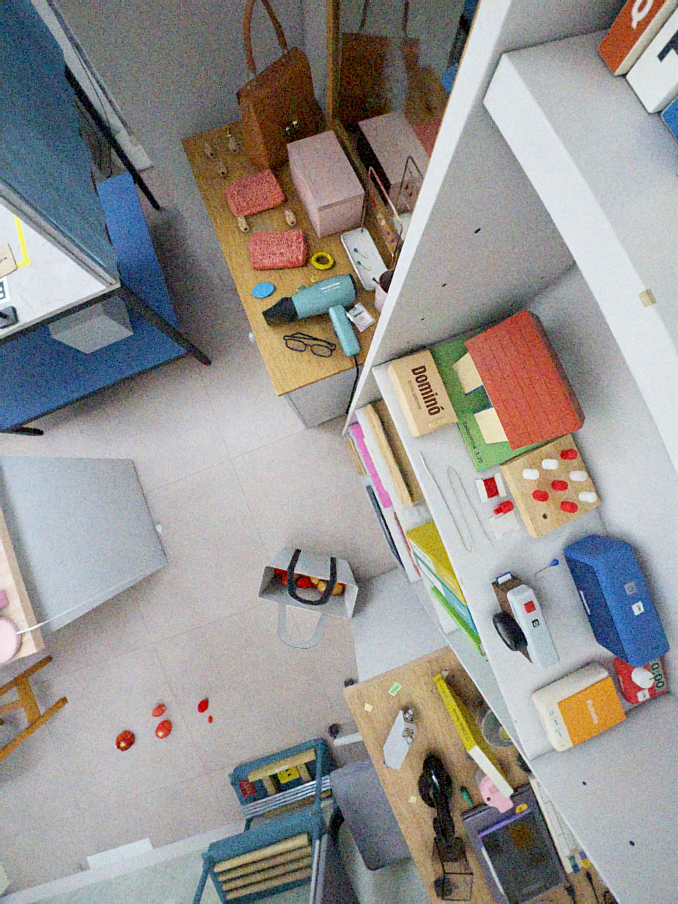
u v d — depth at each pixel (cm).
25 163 53.5
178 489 149.5
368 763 96.7
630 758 33.1
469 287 27.4
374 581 140.6
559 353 37.9
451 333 41.0
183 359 155.5
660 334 7.9
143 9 55.8
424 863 67.8
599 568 33.8
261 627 143.6
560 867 65.7
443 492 41.0
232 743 138.1
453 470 41.1
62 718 138.3
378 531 148.1
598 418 35.8
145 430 152.1
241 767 134.8
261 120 63.1
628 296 8.4
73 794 134.8
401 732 66.6
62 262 80.9
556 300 35.2
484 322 41.7
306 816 103.1
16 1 71.1
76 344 122.9
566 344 36.3
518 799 67.5
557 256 27.4
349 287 65.6
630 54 8.0
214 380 154.5
